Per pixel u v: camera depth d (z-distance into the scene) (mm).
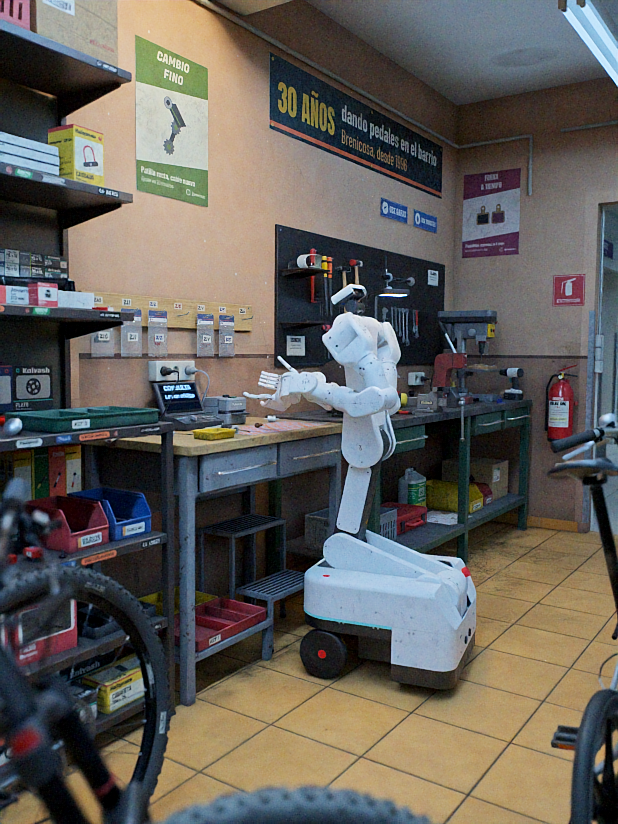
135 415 2317
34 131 2561
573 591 3836
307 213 3929
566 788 2094
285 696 2643
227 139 3383
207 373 3346
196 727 2420
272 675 2814
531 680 2786
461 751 2285
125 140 2896
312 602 2777
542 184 5116
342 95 4149
